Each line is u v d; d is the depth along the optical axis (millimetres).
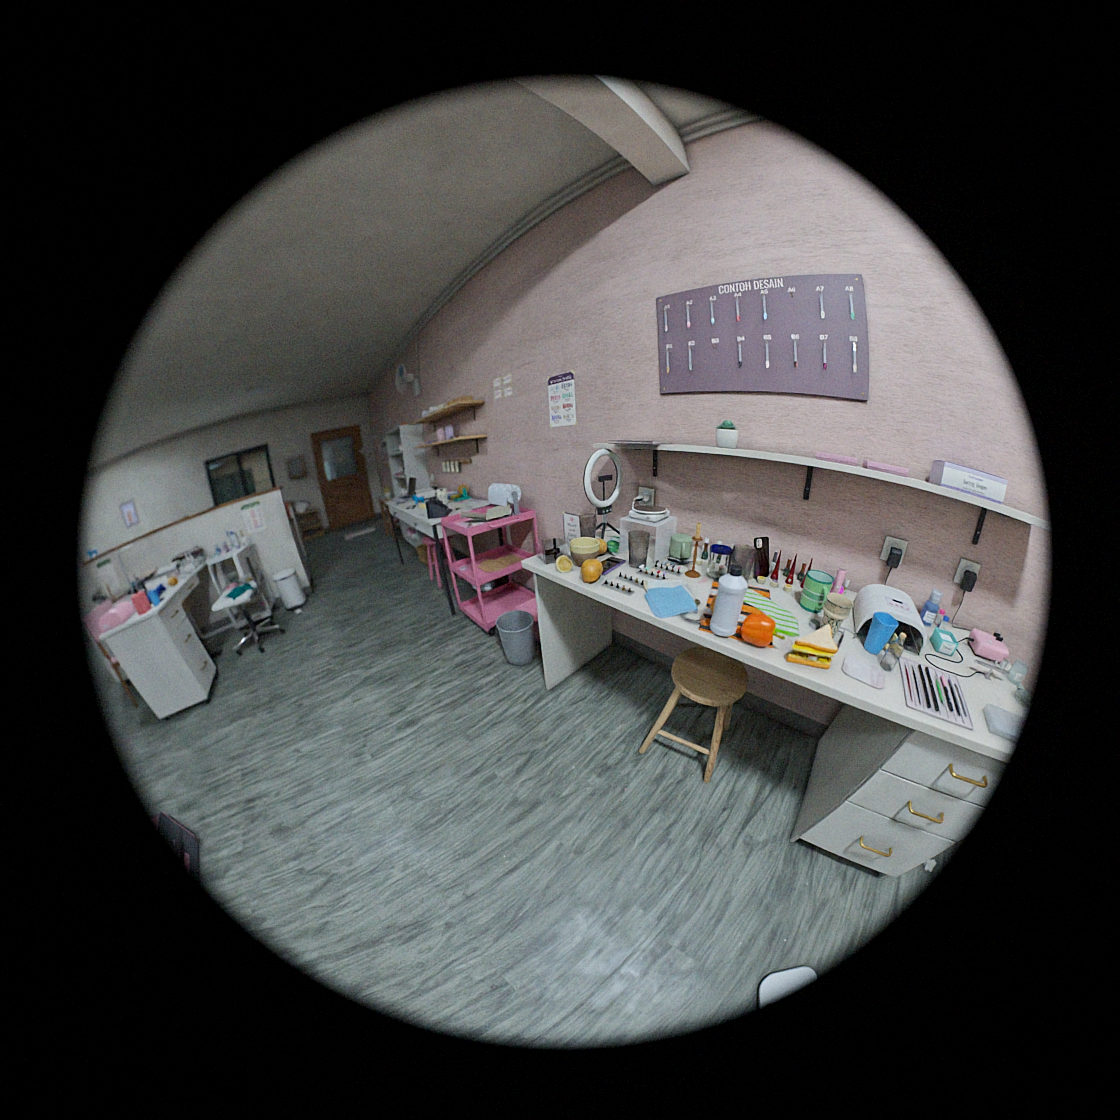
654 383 1116
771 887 489
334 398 4470
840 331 541
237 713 1070
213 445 3014
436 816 841
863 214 268
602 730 1239
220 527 1734
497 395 1901
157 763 526
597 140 523
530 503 2013
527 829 822
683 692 904
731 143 359
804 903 394
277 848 530
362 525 5284
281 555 2264
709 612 770
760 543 913
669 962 357
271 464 4028
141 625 690
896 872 281
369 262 1199
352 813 779
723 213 579
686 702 1338
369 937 369
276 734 1031
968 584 420
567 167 702
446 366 2303
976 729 208
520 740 1204
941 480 405
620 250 926
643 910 528
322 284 1226
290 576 2198
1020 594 275
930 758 282
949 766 237
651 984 302
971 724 222
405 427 2945
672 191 633
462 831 798
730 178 469
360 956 299
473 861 695
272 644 1739
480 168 657
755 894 487
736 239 613
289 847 556
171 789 469
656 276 891
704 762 1016
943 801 231
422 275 1561
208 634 1701
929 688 351
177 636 931
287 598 2195
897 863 288
